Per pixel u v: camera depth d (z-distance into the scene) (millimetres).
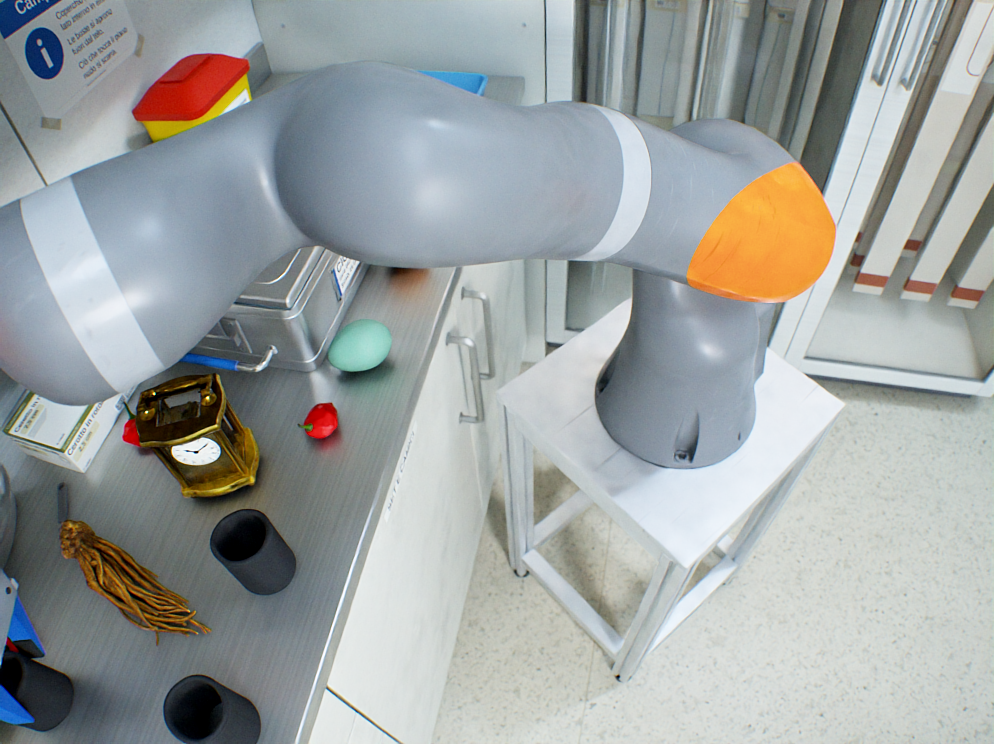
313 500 694
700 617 1449
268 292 710
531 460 1148
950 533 1508
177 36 1035
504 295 1400
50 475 727
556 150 432
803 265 605
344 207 375
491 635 1460
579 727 1315
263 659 586
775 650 1381
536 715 1338
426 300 870
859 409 1771
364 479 707
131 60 939
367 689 767
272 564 593
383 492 711
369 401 772
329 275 792
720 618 1442
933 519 1538
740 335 785
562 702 1353
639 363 849
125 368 359
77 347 330
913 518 1546
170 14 1004
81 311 325
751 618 1435
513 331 1592
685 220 555
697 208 553
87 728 540
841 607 1425
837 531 1548
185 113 908
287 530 672
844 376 1711
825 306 1538
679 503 871
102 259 326
